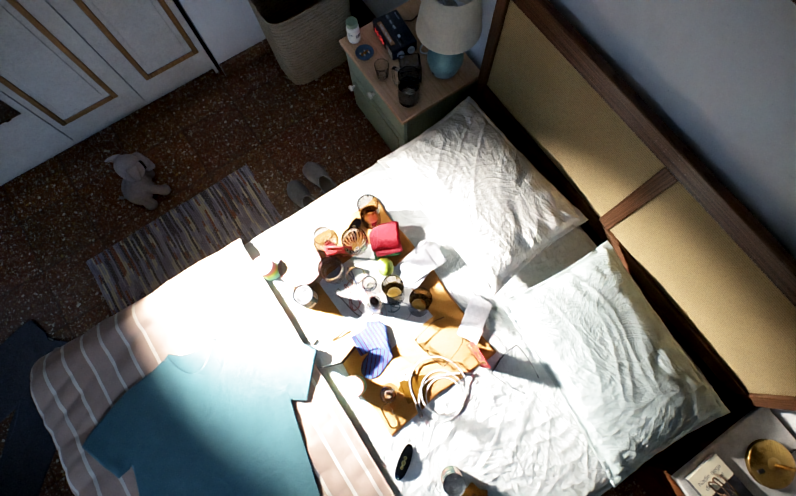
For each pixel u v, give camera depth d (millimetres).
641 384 1275
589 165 1392
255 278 1506
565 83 1270
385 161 1556
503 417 1397
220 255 1531
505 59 1458
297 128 2263
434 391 1416
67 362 1429
